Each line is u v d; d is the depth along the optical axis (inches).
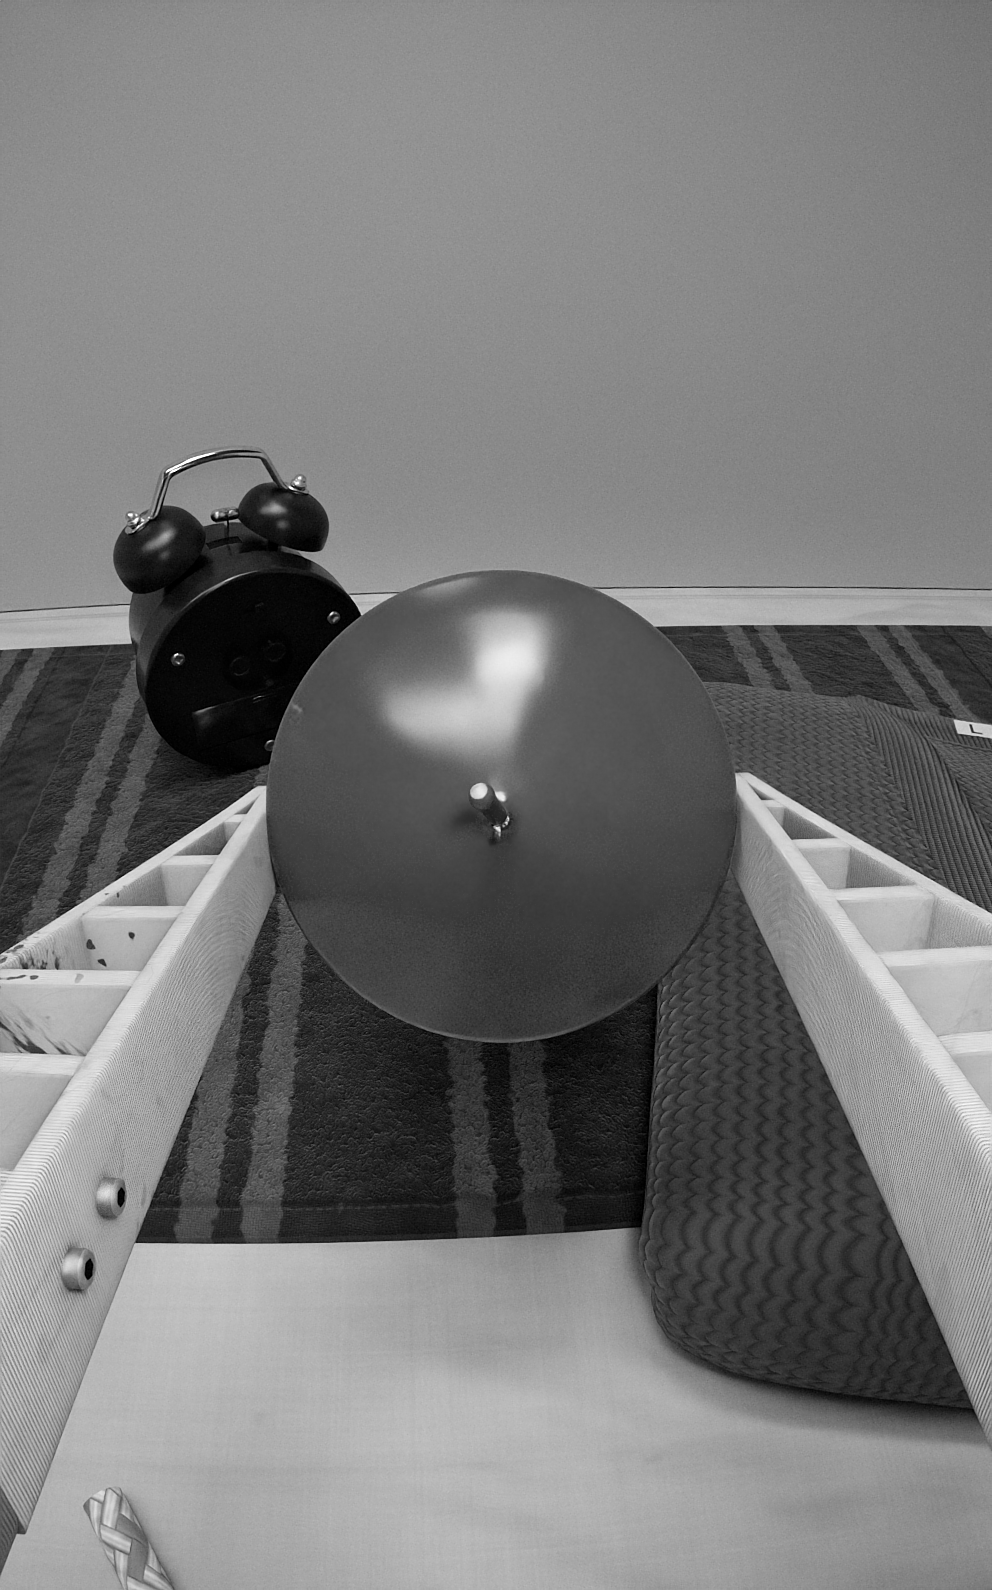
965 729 16.38
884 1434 7.99
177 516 13.60
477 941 5.09
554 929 5.07
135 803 15.13
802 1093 8.49
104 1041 3.26
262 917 5.33
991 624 20.32
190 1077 3.97
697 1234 7.76
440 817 4.93
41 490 18.98
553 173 15.92
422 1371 8.63
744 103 15.22
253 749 15.56
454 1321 9.03
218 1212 9.76
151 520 13.53
